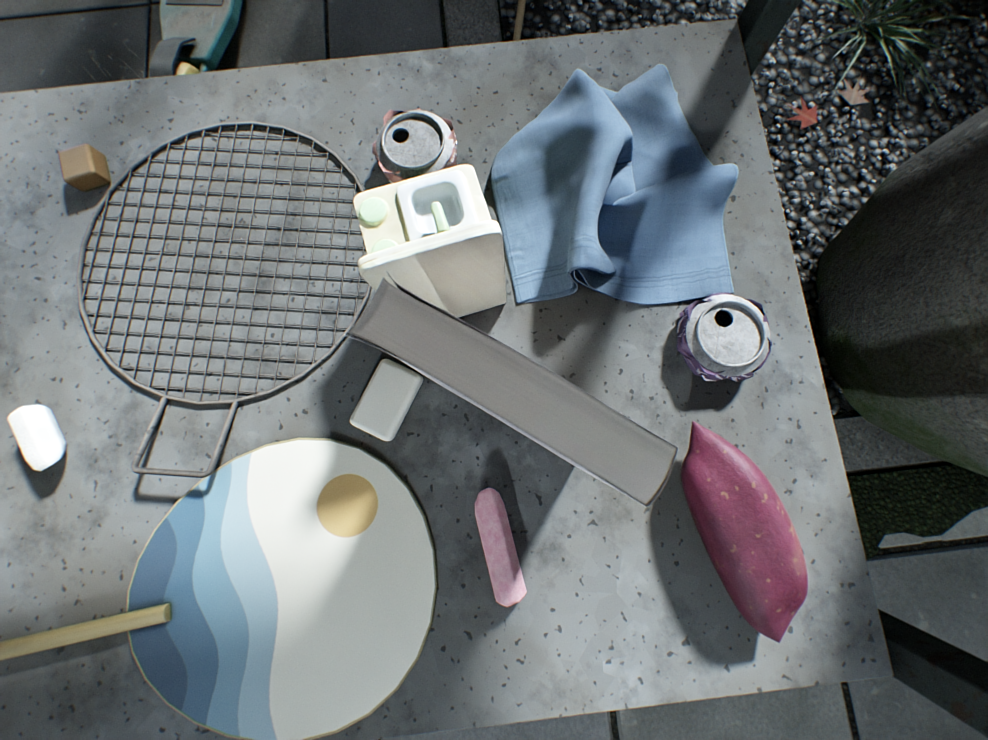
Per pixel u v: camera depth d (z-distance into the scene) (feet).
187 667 0.980
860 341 1.612
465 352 0.495
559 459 1.075
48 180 1.218
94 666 0.999
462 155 1.224
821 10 2.195
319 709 0.968
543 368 0.491
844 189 2.027
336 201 1.188
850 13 2.219
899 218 1.481
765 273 1.158
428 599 1.012
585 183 1.027
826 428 1.085
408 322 0.501
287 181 1.206
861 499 1.777
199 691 0.971
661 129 1.183
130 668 0.998
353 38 2.191
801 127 2.069
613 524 1.048
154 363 1.112
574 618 1.012
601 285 1.106
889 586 1.725
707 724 1.646
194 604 1.003
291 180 1.202
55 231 1.190
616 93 1.213
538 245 1.167
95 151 1.187
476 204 0.863
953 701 0.863
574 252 1.009
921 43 2.016
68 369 1.122
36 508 1.062
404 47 2.180
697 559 1.033
